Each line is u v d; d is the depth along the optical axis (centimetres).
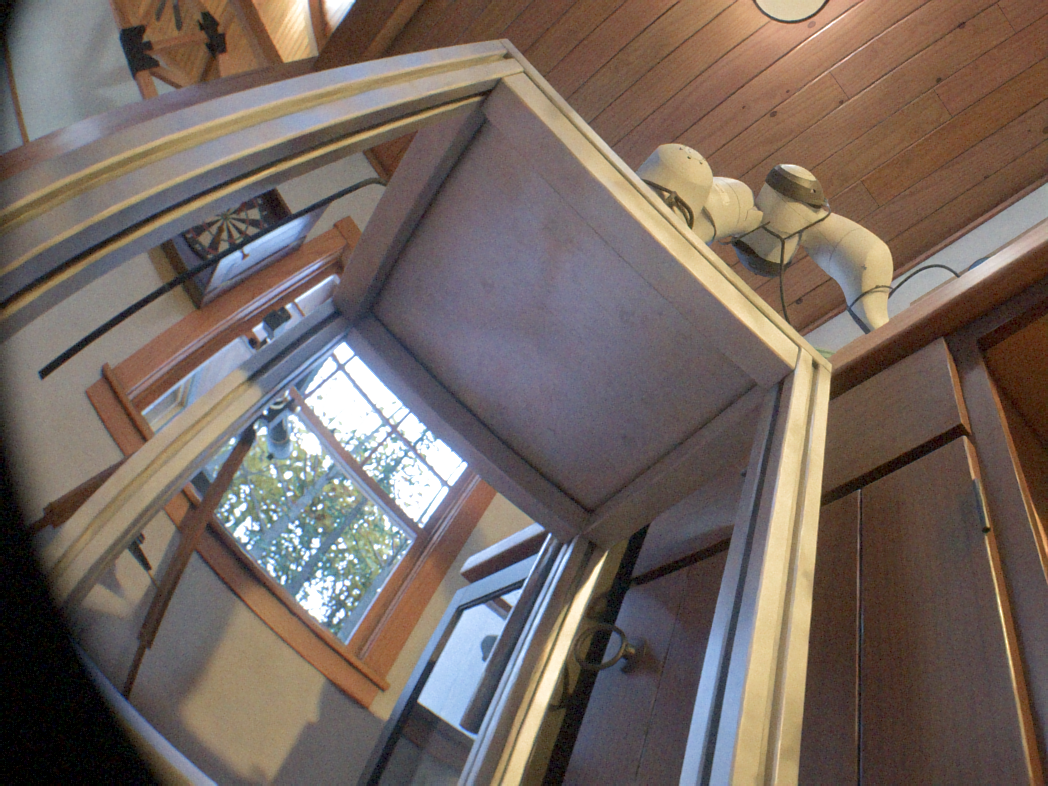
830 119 226.8
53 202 8.5
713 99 224.0
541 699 41.8
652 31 214.3
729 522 59.7
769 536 33.9
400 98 30.6
